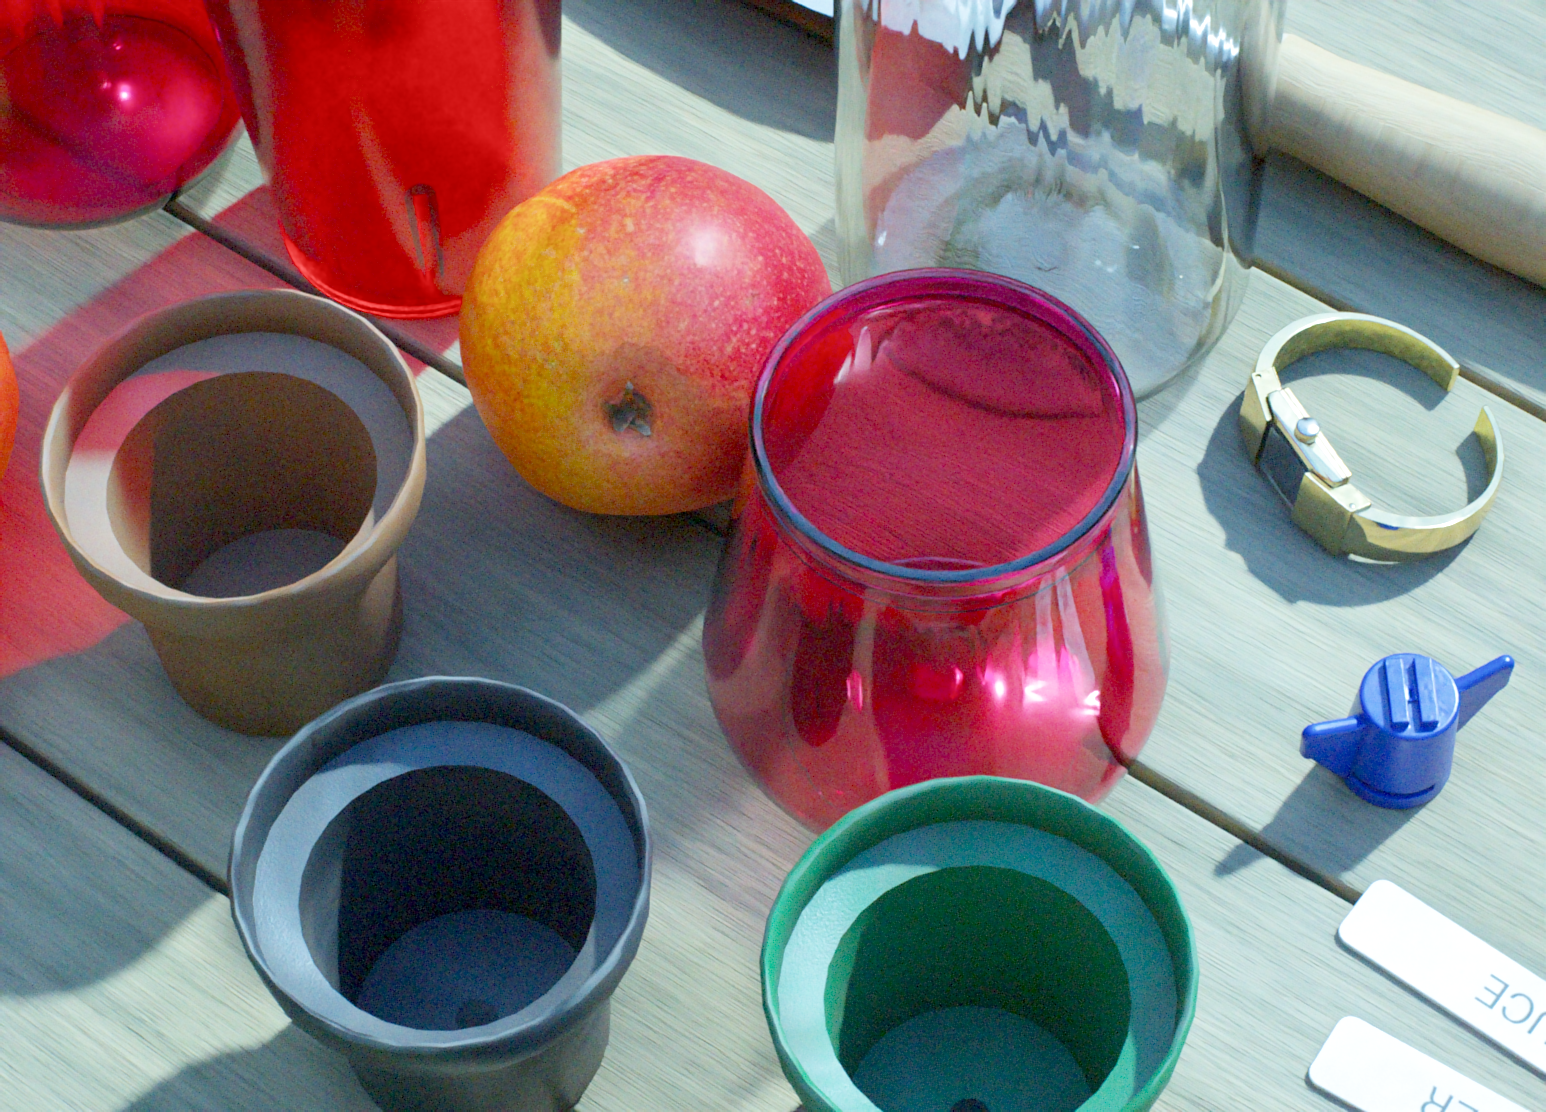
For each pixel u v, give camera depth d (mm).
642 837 553
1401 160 687
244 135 728
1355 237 705
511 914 615
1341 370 686
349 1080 601
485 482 675
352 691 638
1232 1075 598
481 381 626
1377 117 689
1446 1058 599
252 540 663
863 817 555
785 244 631
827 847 553
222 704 632
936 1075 595
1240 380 685
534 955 611
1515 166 678
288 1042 606
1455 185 682
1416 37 737
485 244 636
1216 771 634
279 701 628
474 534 668
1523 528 663
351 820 577
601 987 542
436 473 676
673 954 615
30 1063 604
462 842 597
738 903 620
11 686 650
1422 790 626
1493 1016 602
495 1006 605
